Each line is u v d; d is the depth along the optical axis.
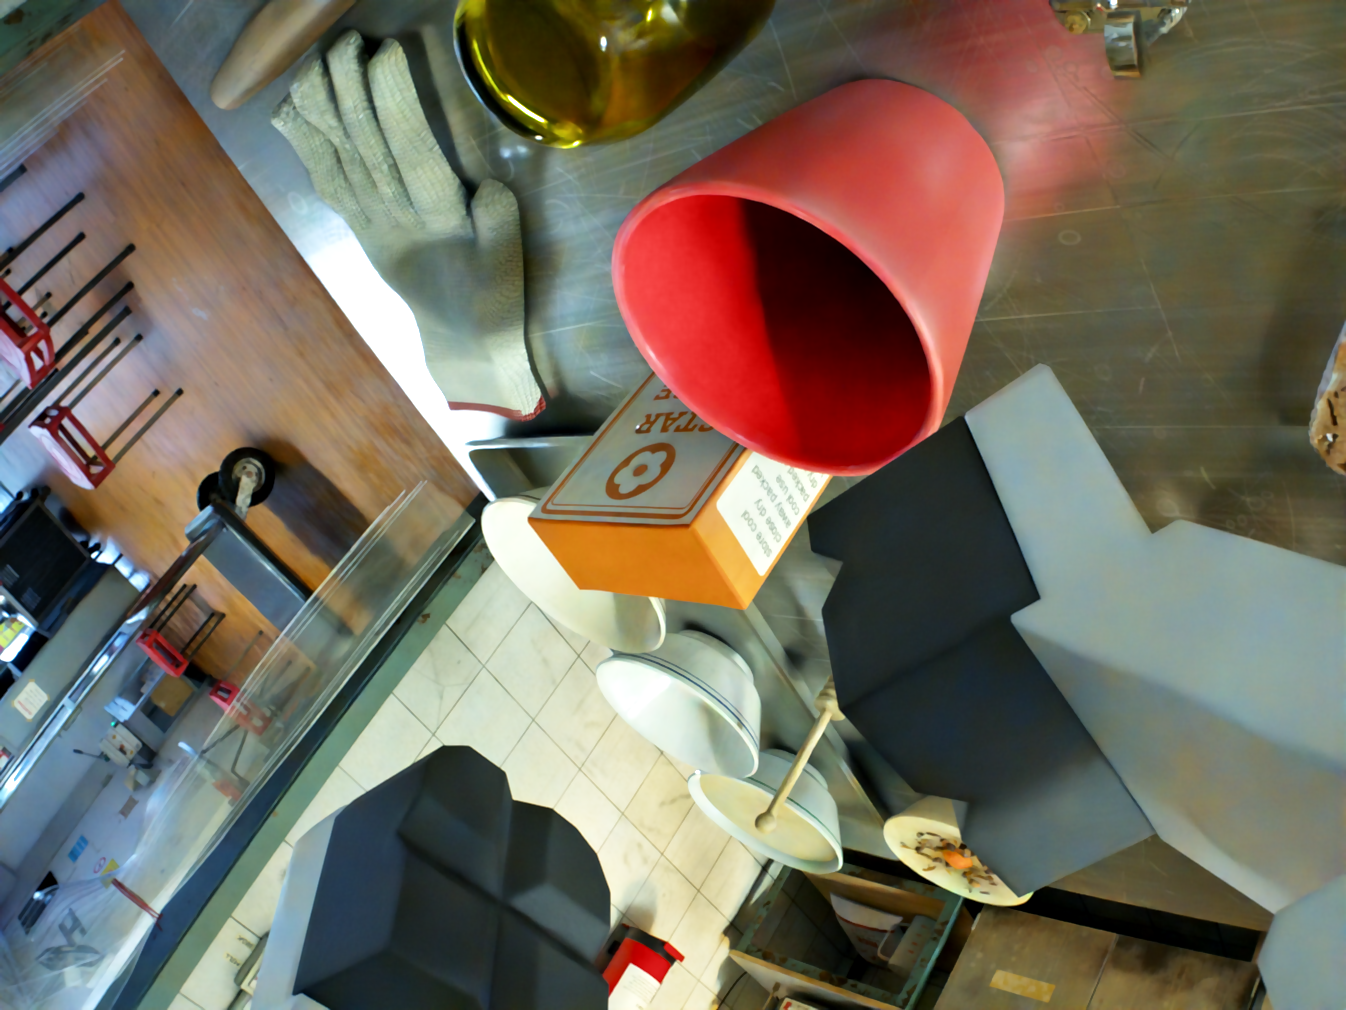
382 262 0.511
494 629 2.423
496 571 2.417
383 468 2.888
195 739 7.379
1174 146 0.285
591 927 0.069
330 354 2.524
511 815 0.070
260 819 1.999
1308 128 0.256
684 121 0.375
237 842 1.984
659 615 0.581
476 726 2.399
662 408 0.401
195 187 2.224
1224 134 0.273
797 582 0.588
